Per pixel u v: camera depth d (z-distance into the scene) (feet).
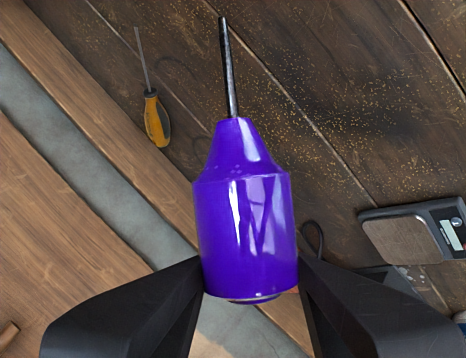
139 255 1.838
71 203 1.664
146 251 1.861
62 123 1.769
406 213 1.164
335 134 1.186
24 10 1.678
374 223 1.263
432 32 0.774
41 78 1.672
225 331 1.981
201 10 1.133
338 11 0.883
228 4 1.061
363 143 1.141
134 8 1.292
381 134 1.075
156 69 1.479
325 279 0.346
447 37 0.759
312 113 1.182
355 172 1.248
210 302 1.976
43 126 1.716
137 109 1.784
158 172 1.895
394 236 1.245
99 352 0.221
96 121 1.780
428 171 1.057
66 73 1.743
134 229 1.854
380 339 0.220
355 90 1.025
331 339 0.355
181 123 1.651
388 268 1.479
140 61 1.503
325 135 1.215
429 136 0.975
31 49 1.668
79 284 1.605
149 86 1.496
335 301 0.301
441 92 0.864
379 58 0.909
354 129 1.125
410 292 1.501
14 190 1.539
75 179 1.752
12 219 1.510
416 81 0.888
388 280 1.537
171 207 1.892
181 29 1.242
